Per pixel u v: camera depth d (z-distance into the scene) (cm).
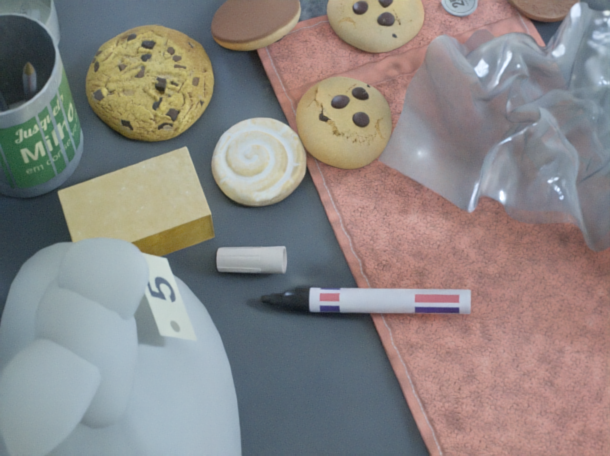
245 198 76.9
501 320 73.3
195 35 83.8
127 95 80.2
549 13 83.5
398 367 72.0
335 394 71.7
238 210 77.4
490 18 83.8
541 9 83.6
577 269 74.9
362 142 77.5
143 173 75.4
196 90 80.3
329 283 75.0
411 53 82.4
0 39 75.2
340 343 73.2
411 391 71.3
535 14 83.3
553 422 70.3
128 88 80.3
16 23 74.0
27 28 74.3
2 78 78.4
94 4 85.2
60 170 77.1
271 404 71.5
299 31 83.3
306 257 75.9
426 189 77.5
